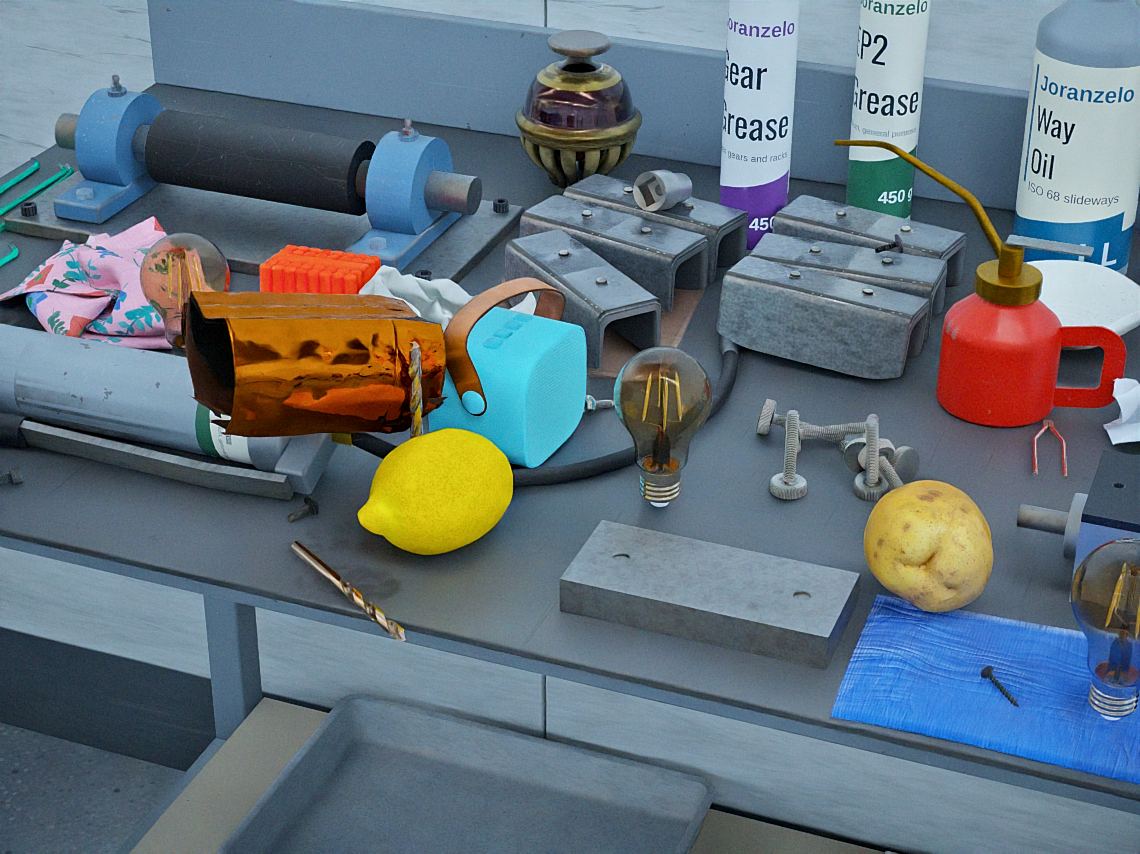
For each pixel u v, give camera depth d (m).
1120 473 1.250
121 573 1.339
